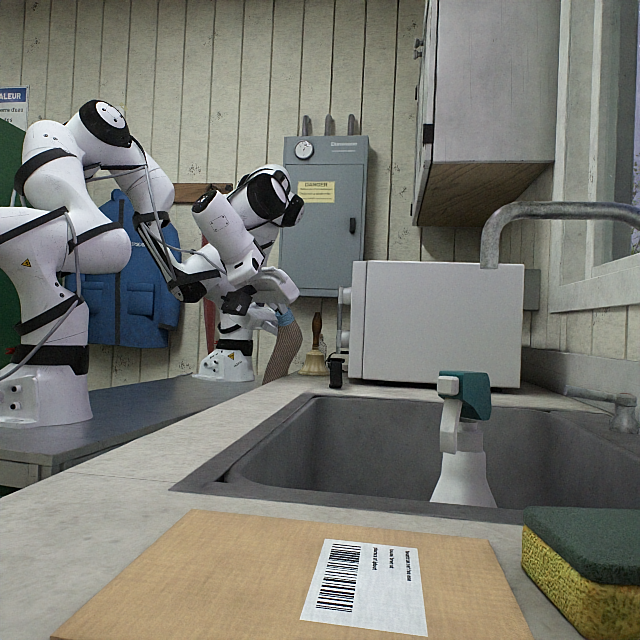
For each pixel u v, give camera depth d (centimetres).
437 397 89.2
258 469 46.0
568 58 113.6
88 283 214.3
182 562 23.3
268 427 55.9
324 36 214.4
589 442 61.0
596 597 19.0
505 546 27.5
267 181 105.1
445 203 163.4
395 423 81.8
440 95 123.7
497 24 122.1
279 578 22.2
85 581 22.0
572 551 20.3
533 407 81.0
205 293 121.8
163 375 221.6
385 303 102.7
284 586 21.5
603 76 108.5
